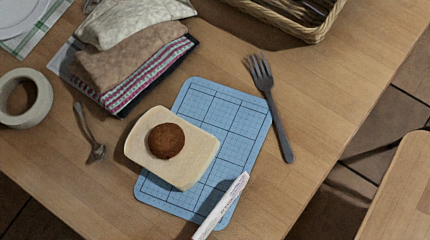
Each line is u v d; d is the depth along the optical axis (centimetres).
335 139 94.4
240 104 96.7
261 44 100.5
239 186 88.5
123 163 94.3
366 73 98.0
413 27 100.6
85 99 98.3
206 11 103.1
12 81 98.0
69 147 95.5
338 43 100.1
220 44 100.8
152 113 94.6
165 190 92.3
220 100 97.1
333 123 95.3
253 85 98.0
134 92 94.7
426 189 120.2
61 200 92.6
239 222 90.5
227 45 100.7
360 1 102.7
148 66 96.6
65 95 98.7
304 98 96.9
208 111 96.5
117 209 91.8
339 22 101.4
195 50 100.6
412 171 121.5
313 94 97.1
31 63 101.1
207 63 99.7
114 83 94.0
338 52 99.5
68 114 97.5
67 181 93.6
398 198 119.8
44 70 100.5
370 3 102.5
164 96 97.9
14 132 96.8
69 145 95.6
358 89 97.1
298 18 100.2
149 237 90.2
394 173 121.5
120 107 94.1
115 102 94.3
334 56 99.3
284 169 93.1
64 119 97.2
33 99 98.7
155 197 92.0
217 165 93.4
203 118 96.1
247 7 97.4
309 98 96.9
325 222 164.3
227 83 98.3
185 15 100.4
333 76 98.1
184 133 93.3
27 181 93.8
